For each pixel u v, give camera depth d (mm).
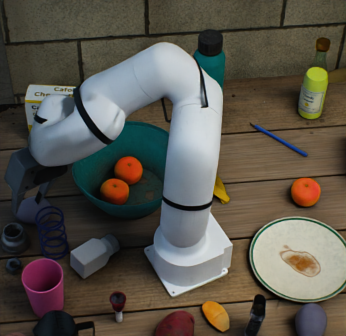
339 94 1937
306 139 1833
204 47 1707
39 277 1501
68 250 1613
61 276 1466
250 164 1779
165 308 1528
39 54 2308
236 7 2260
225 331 1492
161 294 1546
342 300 1541
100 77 1241
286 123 1867
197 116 1187
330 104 1912
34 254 1606
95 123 1212
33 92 1745
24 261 1594
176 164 1186
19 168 1354
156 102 1910
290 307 1529
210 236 1546
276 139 1826
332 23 2343
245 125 1861
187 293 1548
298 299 1520
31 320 1507
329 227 1638
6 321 1502
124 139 1743
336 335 1489
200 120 1183
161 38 2314
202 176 1195
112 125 1218
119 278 1569
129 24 2263
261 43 2370
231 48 2372
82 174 1682
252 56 2405
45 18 2215
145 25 2272
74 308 1522
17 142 1815
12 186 1396
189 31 2306
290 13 2298
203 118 1187
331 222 1670
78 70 2369
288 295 1528
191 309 1523
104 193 1658
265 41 2366
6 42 2262
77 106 1228
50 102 1292
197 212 1259
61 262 1593
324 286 1550
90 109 1214
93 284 1559
